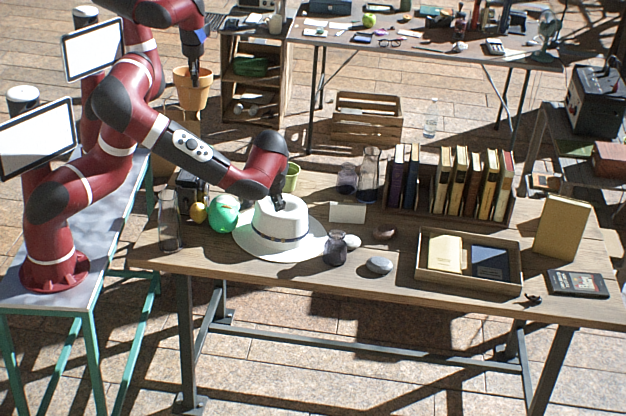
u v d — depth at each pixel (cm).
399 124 445.4
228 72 452.9
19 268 224.6
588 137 354.1
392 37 404.4
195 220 246.7
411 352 285.8
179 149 178.3
